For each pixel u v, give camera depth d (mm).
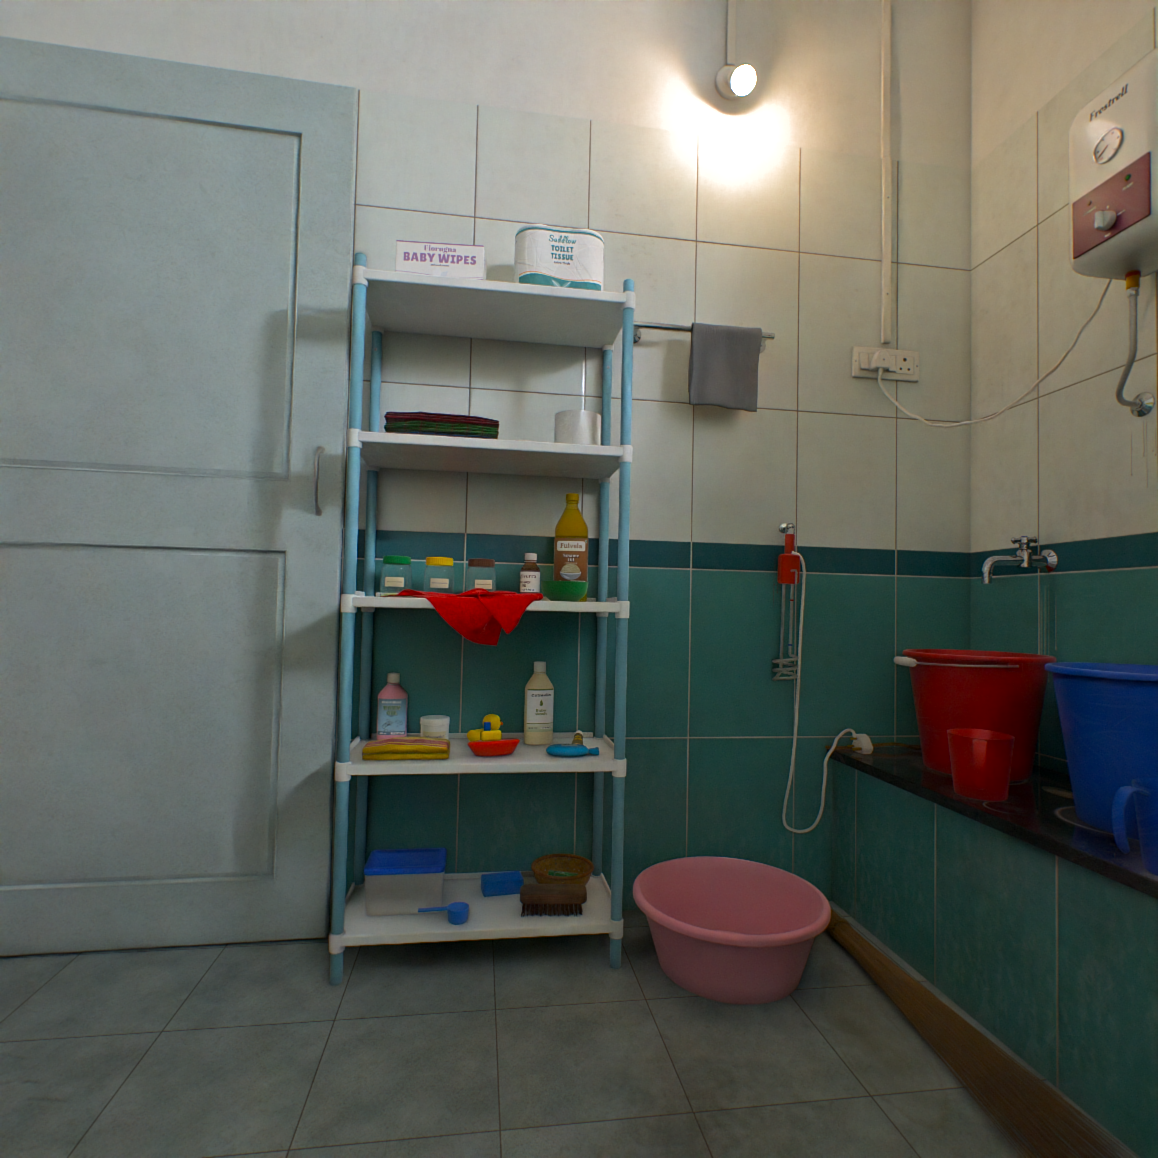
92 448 1484
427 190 1706
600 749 1573
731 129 1843
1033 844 1137
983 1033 1244
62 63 1497
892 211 1900
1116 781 1119
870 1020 1276
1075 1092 1067
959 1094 1083
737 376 1722
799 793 1803
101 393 1490
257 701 1524
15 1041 1162
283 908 1518
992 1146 978
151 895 1474
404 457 1536
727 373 1724
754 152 1843
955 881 1345
